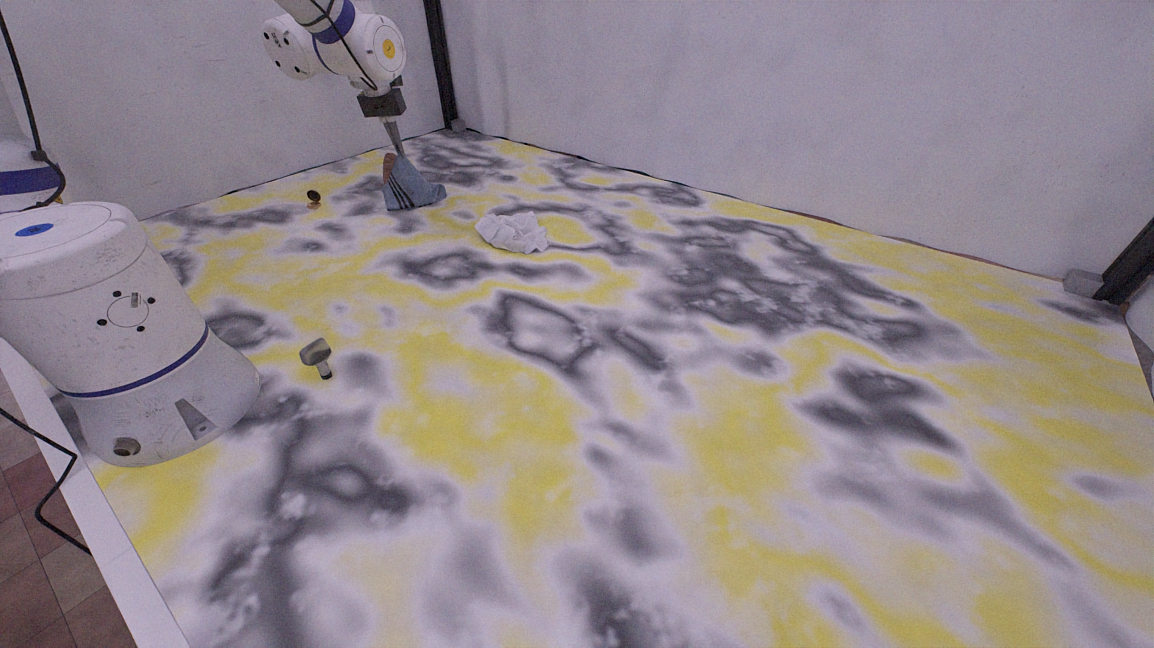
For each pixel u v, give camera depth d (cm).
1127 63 73.0
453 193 124.1
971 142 88.8
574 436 60.9
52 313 45.2
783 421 62.9
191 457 58.2
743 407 64.9
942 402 65.7
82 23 92.5
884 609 44.7
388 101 101.7
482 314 81.8
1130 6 70.1
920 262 96.2
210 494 54.2
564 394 66.8
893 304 84.4
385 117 105.9
